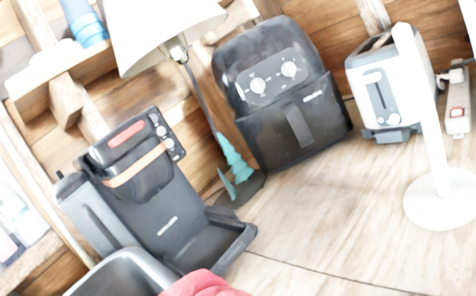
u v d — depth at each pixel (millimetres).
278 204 589
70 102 506
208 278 198
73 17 530
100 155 369
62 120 607
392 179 456
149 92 907
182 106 985
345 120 643
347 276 339
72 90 510
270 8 1016
